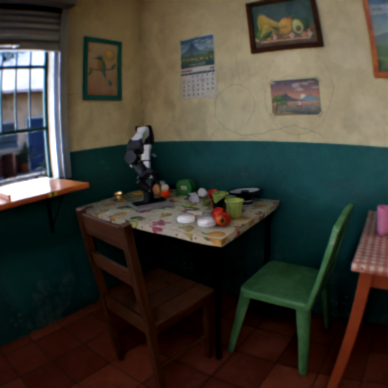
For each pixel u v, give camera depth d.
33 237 1.614
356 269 0.894
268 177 1.799
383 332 1.392
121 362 1.408
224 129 1.910
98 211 1.702
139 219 1.525
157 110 2.205
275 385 1.188
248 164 1.862
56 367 1.294
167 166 2.254
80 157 1.866
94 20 1.768
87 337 1.609
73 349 1.476
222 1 1.696
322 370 1.227
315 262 1.711
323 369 1.233
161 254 2.488
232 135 1.886
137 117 2.245
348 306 1.611
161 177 2.311
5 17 1.184
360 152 1.435
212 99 1.915
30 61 1.527
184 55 1.964
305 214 1.701
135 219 1.528
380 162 1.375
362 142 1.417
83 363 1.365
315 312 1.759
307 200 1.678
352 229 1.538
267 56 1.629
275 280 1.455
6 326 1.419
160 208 1.718
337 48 1.371
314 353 1.375
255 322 1.752
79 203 1.891
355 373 1.137
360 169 1.453
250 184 1.881
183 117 2.079
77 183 1.502
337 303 1.656
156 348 1.147
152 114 2.242
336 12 1.306
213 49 1.825
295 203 1.727
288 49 1.536
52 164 1.762
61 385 1.161
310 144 1.602
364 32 1.247
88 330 1.682
